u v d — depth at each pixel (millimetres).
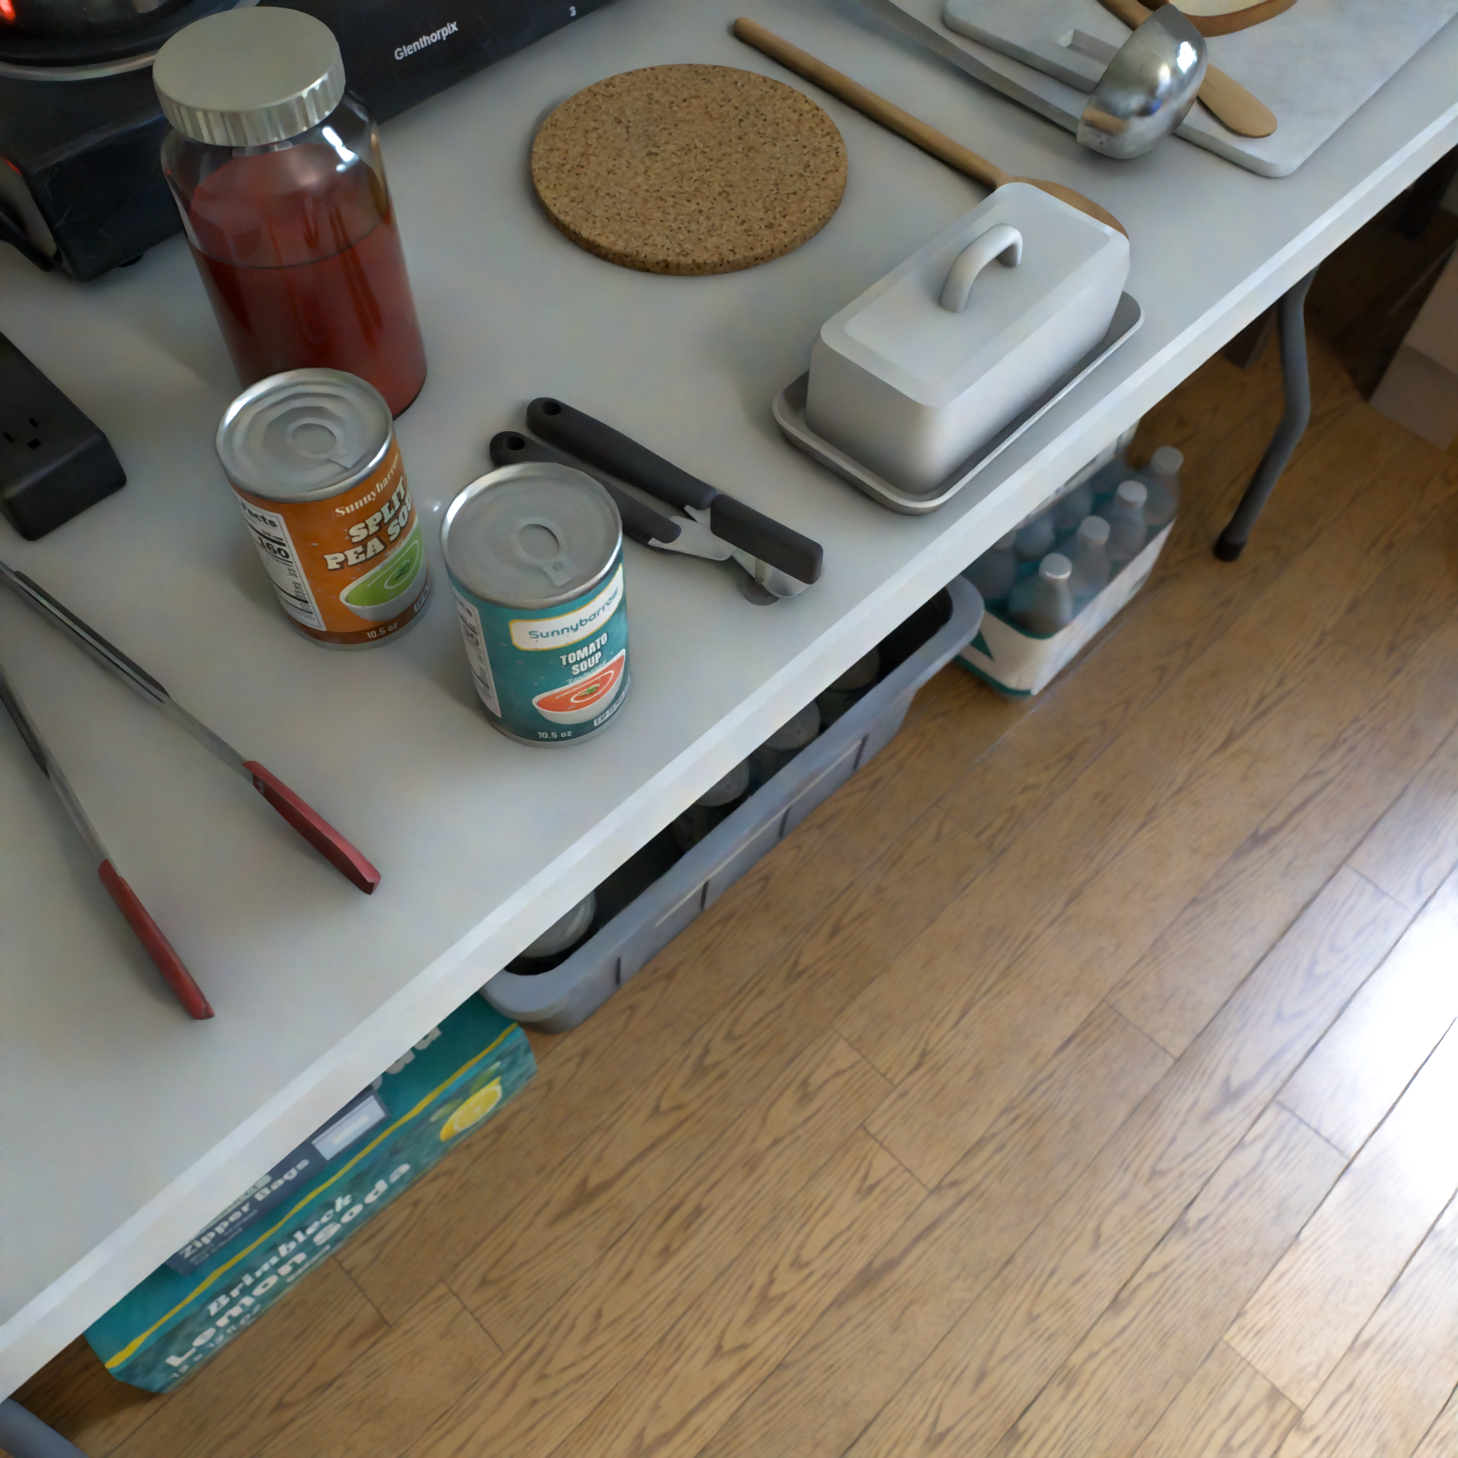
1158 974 1304
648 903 1110
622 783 560
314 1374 1114
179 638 598
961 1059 1258
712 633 601
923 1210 1187
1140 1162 1210
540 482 517
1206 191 767
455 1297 1147
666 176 754
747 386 683
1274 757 1434
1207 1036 1272
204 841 545
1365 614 1535
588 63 828
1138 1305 1147
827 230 747
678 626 603
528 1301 1145
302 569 547
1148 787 1414
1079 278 638
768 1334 1133
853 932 1324
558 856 542
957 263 612
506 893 533
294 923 526
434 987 521
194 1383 1109
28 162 657
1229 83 798
